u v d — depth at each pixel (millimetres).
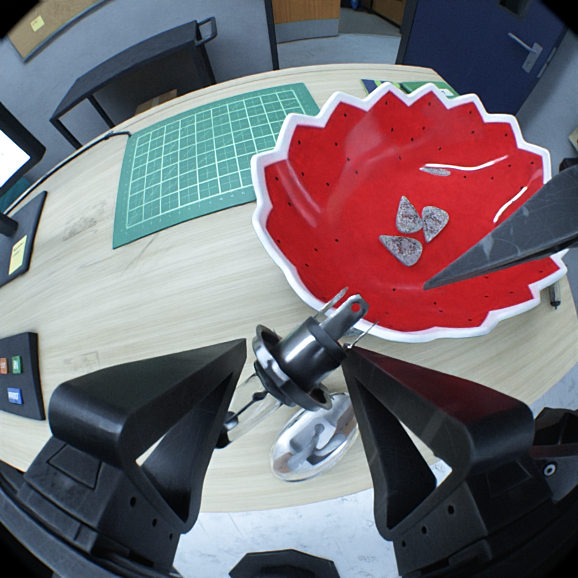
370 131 213
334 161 221
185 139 291
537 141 663
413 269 224
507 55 458
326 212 230
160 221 259
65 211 287
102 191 286
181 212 260
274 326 228
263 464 198
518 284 154
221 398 78
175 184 271
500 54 490
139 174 282
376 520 52
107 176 293
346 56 1705
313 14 1521
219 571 262
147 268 250
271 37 970
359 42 1812
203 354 72
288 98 300
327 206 231
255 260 244
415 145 230
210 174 270
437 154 234
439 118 203
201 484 58
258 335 85
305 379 85
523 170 180
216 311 234
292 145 185
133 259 254
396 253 222
